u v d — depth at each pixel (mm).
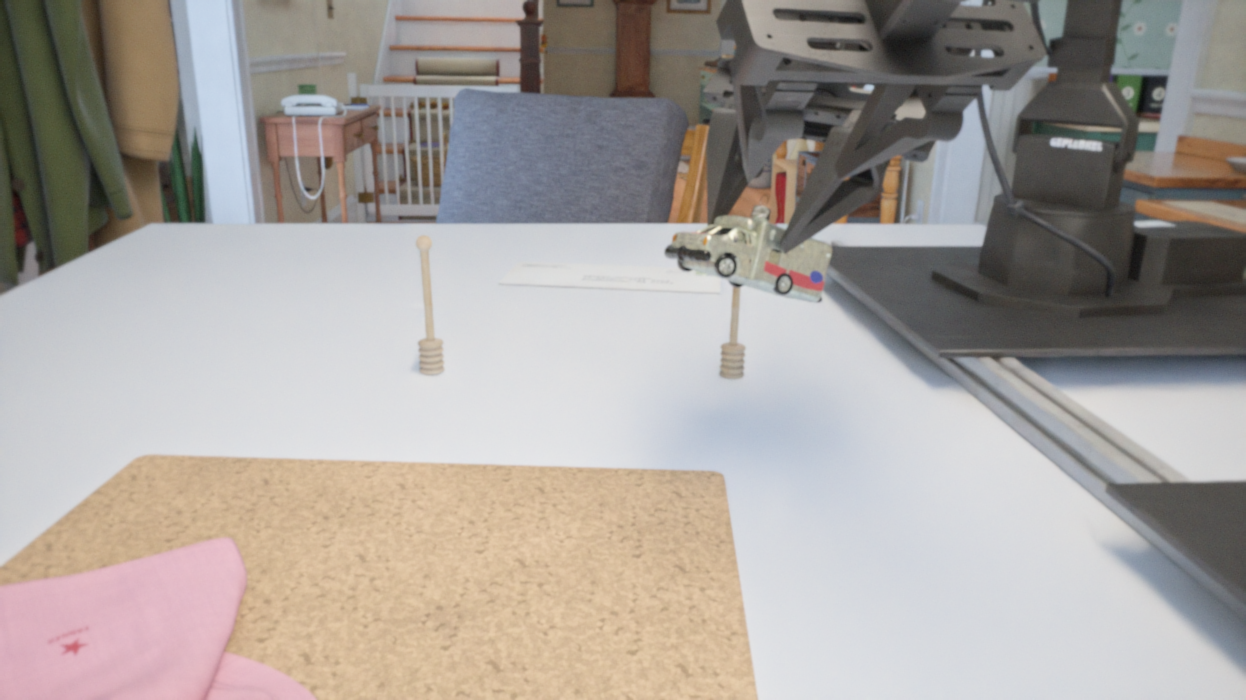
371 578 459
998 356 714
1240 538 443
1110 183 833
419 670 393
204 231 1261
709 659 404
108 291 963
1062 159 855
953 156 3960
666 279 1044
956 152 3956
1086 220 823
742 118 469
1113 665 409
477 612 434
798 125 428
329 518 515
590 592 451
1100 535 518
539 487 555
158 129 1663
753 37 384
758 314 925
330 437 625
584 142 1969
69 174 1503
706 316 915
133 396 688
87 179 1537
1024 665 408
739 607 441
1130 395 728
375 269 1074
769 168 7133
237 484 552
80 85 1495
